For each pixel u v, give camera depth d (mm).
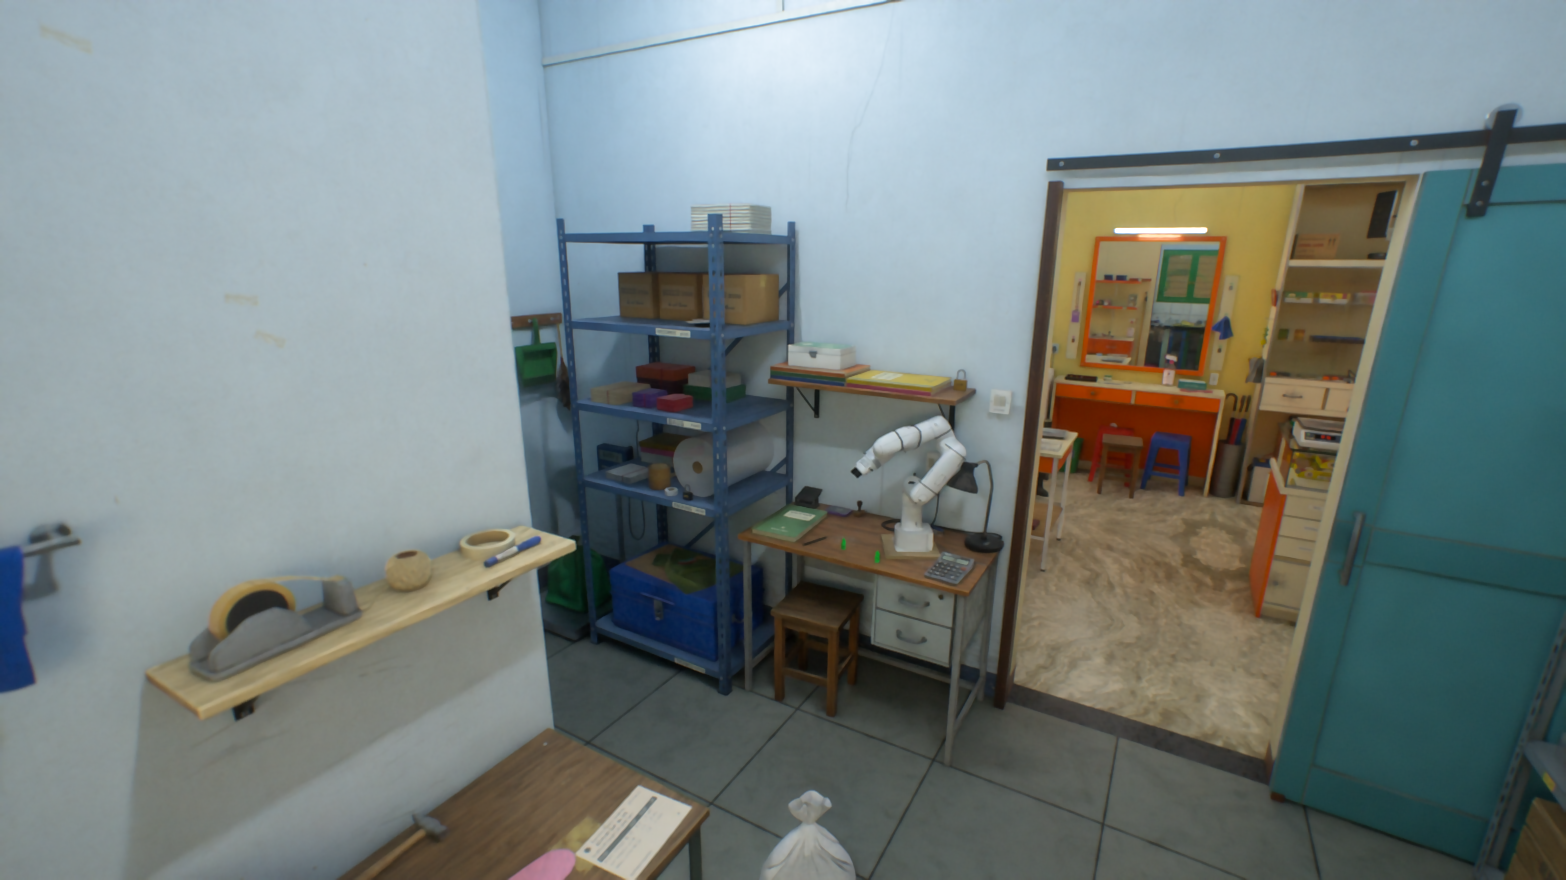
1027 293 2467
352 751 1212
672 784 2417
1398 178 1983
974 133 2428
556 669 3083
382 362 1158
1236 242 5220
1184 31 2060
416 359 1209
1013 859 2129
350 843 1236
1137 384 5685
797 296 2946
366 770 1240
